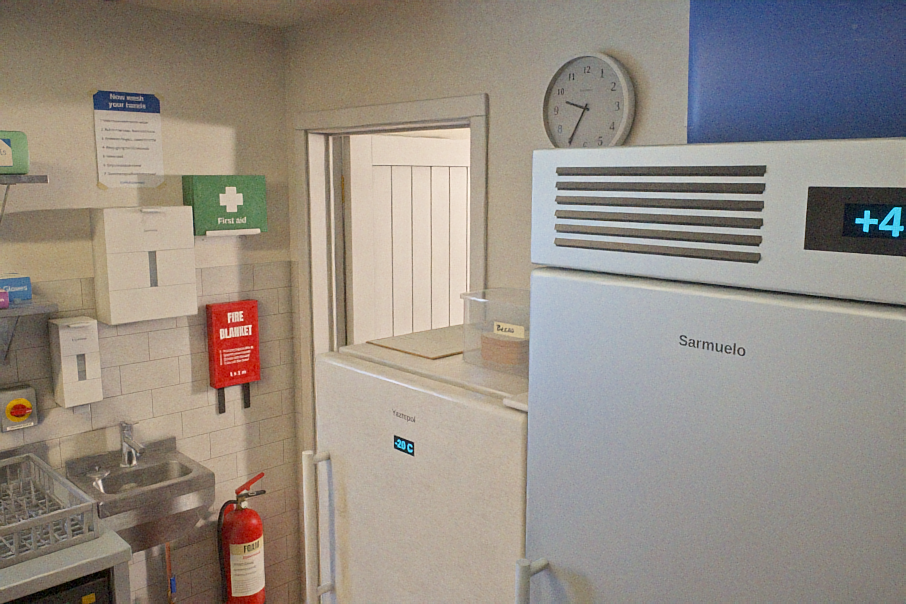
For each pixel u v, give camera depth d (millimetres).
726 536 957
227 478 2858
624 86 1742
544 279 1126
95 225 2385
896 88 950
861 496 834
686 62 1671
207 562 2842
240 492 2779
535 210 1129
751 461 922
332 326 2919
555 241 1106
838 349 835
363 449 1544
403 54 2337
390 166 2979
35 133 2283
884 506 818
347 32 2526
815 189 837
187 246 2516
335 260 2899
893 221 784
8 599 1749
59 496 2230
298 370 2978
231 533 2742
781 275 875
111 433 2543
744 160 892
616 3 1781
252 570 2781
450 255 3255
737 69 1081
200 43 2594
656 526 1031
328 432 1631
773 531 912
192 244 2527
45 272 2347
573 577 1148
